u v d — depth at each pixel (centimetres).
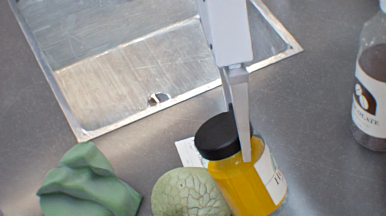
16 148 116.9
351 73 121.0
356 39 125.7
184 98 120.3
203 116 117.9
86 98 149.2
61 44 150.8
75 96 149.8
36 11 142.9
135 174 111.9
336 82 120.0
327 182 108.1
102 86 150.9
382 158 109.9
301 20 129.6
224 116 92.3
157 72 152.1
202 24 83.5
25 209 109.4
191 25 159.9
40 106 122.0
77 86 151.5
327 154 111.2
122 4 150.9
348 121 114.8
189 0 158.0
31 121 120.1
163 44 157.0
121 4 150.8
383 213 104.0
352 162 109.9
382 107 103.4
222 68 91.3
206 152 88.8
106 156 114.4
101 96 149.2
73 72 154.1
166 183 99.4
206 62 152.7
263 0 133.6
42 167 114.1
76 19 148.3
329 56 123.7
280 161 111.2
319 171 109.4
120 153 114.6
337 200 106.0
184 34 158.4
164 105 119.7
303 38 126.9
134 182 111.0
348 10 130.3
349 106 116.7
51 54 151.3
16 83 125.8
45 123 119.6
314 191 107.3
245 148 86.8
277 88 120.3
